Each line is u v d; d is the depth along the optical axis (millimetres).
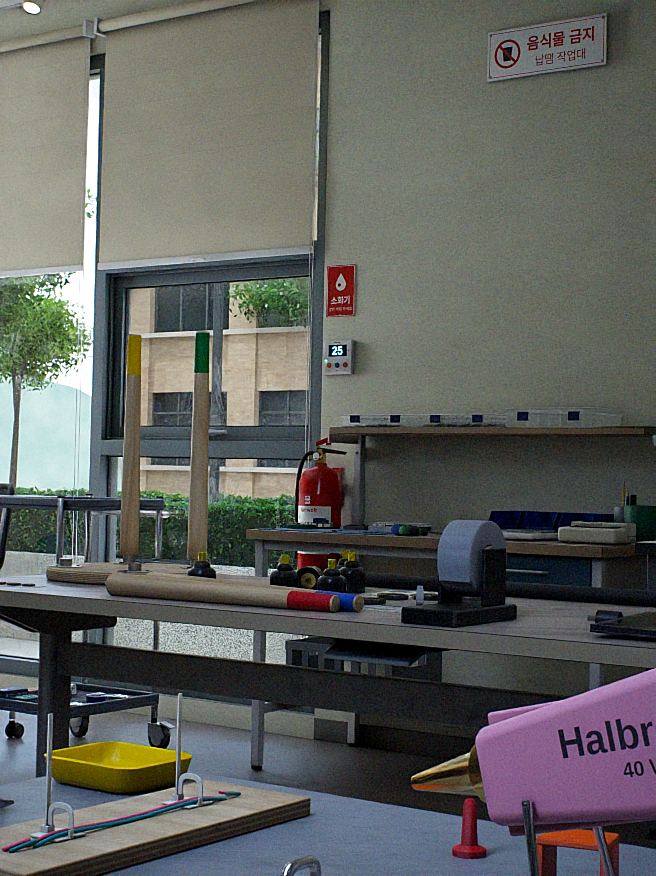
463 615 2016
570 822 404
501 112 4985
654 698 388
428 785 440
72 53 6094
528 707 422
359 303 5281
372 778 4662
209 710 5603
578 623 2103
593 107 4797
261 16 5552
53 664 2768
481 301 5005
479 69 5038
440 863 700
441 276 5096
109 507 4852
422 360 5128
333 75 5375
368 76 5290
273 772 4721
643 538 4420
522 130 4939
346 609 2200
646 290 4676
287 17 5483
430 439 5100
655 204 4668
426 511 5100
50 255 6119
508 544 4242
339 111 5356
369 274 5261
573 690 4772
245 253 5540
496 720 427
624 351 4711
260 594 2239
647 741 388
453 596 2139
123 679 2679
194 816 744
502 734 413
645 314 4675
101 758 897
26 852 667
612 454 4723
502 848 731
